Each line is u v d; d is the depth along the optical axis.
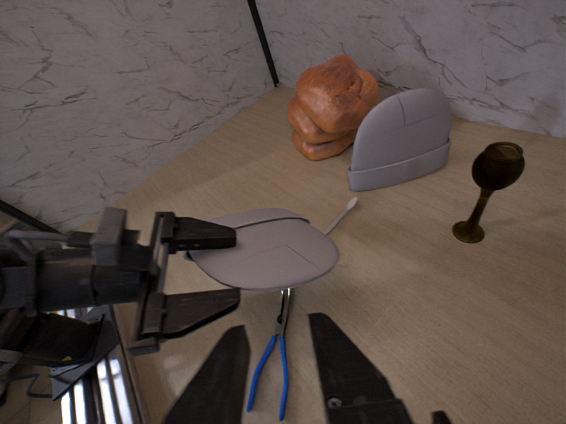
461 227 0.423
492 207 0.444
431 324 0.360
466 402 0.299
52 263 0.209
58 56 0.624
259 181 0.694
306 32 0.782
